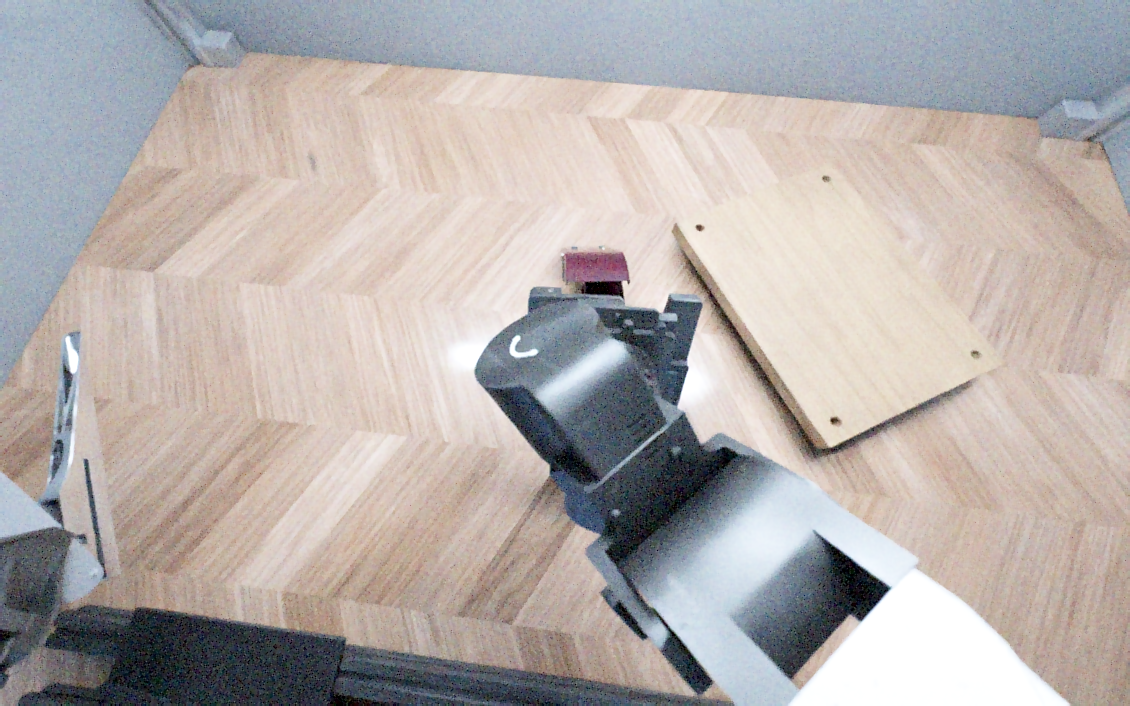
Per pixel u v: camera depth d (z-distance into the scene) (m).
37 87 0.512
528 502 0.467
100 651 0.398
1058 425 0.490
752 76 0.637
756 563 0.138
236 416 0.502
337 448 0.488
